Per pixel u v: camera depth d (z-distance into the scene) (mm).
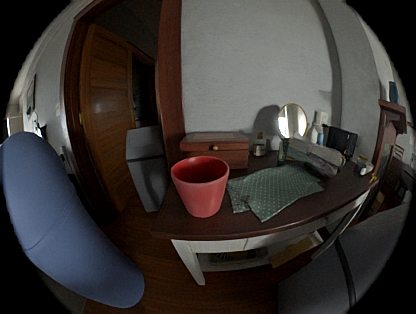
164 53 391
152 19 1108
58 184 187
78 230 216
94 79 638
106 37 538
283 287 344
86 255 195
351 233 138
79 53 363
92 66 563
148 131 976
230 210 241
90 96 651
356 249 87
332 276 115
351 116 387
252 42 378
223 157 380
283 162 396
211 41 386
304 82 435
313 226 247
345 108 424
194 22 337
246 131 553
